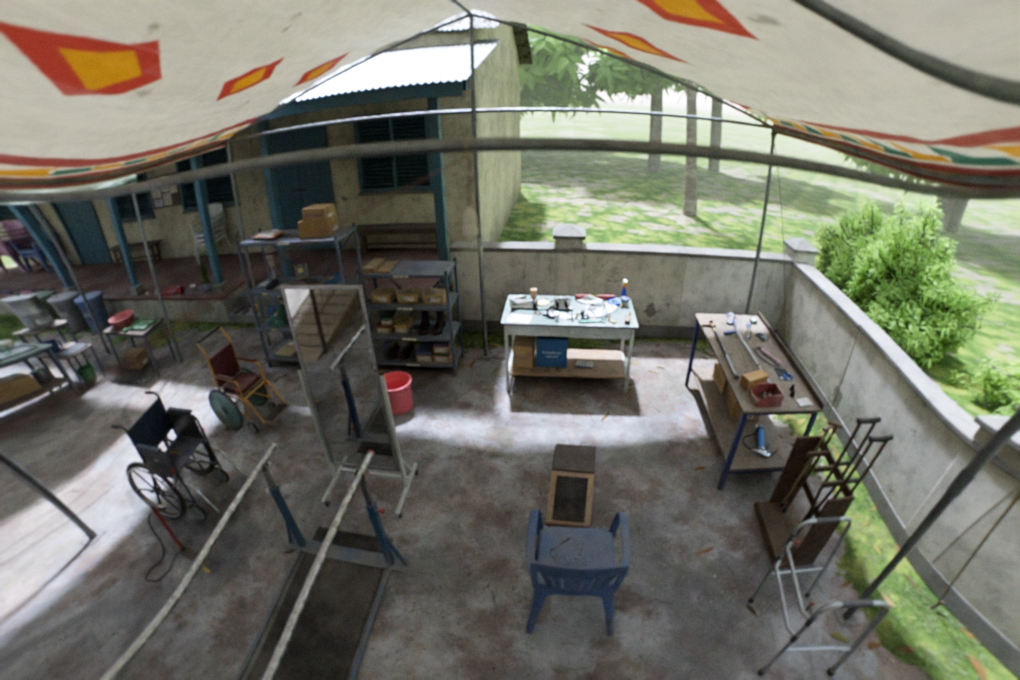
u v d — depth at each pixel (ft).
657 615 7.936
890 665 6.212
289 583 8.402
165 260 25.007
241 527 9.603
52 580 7.739
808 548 8.104
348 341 8.922
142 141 8.017
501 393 14.849
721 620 7.601
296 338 9.021
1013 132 3.587
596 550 7.957
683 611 7.942
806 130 10.003
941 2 2.247
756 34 4.057
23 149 6.067
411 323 15.926
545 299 14.483
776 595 7.870
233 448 12.152
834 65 3.763
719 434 11.717
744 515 10.024
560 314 14.090
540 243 17.066
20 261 24.625
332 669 6.713
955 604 6.831
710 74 7.540
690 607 8.004
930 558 7.314
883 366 9.979
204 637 6.841
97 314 18.537
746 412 9.568
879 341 10.273
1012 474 6.030
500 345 17.551
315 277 15.726
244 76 7.524
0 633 7.062
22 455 11.034
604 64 45.586
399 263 15.049
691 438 12.676
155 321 15.304
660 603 8.185
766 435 11.527
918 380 8.542
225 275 21.475
